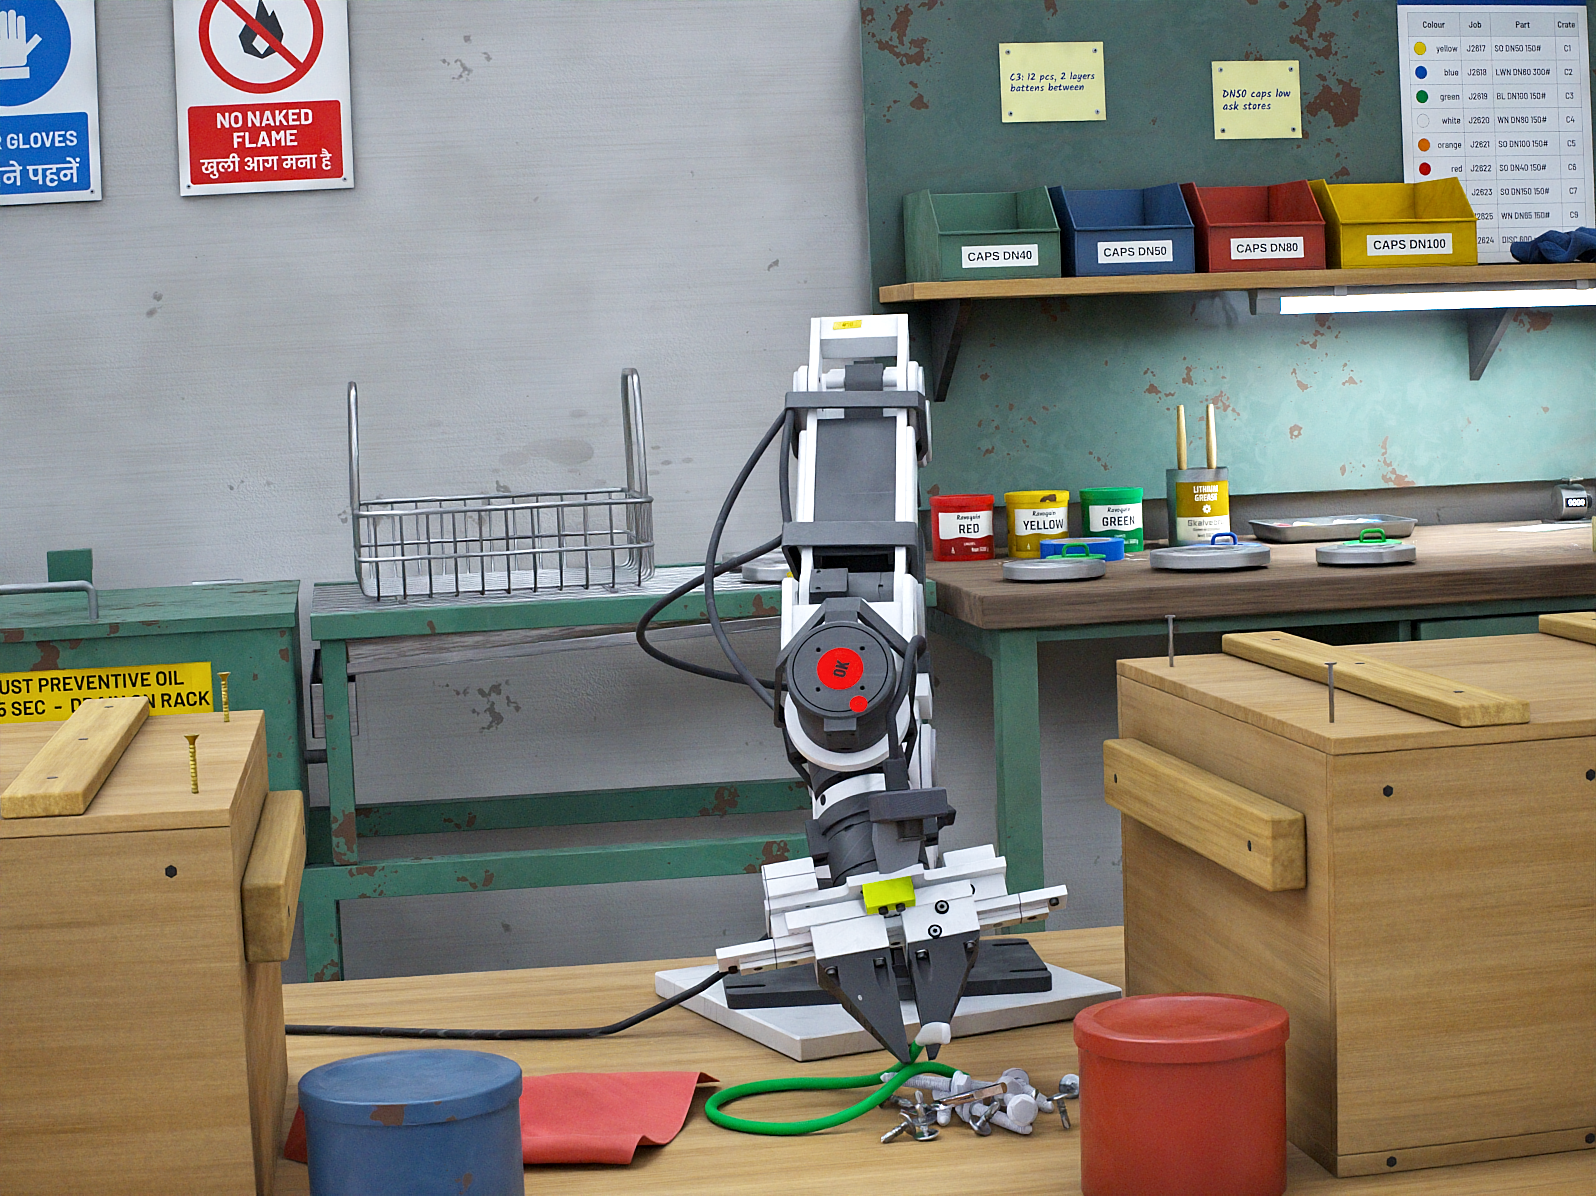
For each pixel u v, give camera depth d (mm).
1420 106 4250
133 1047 1413
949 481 4190
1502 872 1515
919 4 4128
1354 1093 1511
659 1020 1949
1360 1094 1512
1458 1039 1519
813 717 1670
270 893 1456
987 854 1737
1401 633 3623
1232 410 4246
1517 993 1522
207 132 4049
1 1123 1407
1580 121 4291
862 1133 1649
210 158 4053
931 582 3604
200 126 4047
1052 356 4199
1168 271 3967
